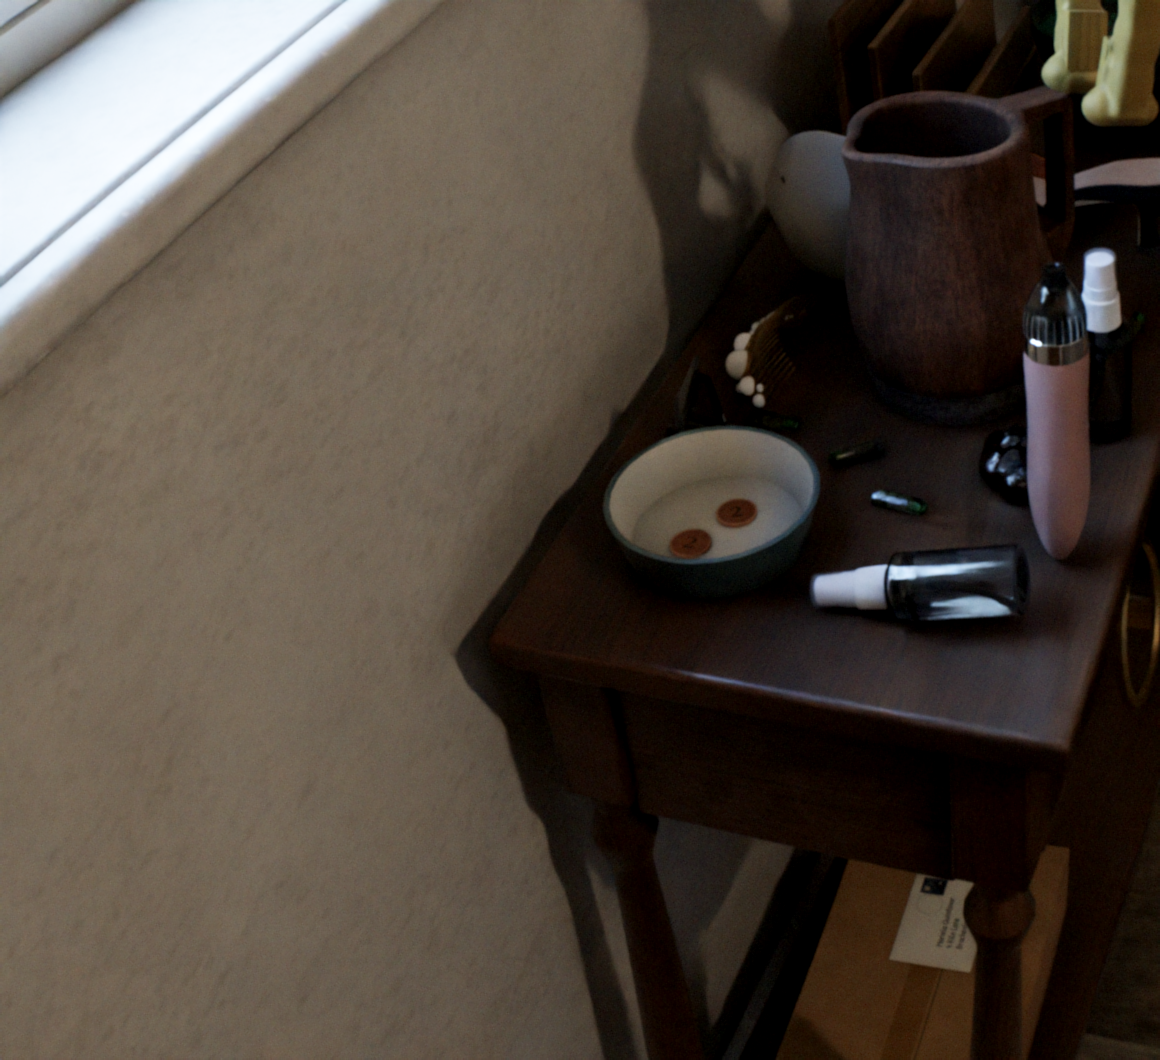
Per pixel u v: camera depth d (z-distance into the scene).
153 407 0.762
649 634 0.941
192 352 0.780
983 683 0.848
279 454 0.847
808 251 1.156
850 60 1.296
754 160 1.333
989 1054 1.023
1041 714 0.821
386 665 0.954
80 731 0.744
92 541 0.737
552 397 1.085
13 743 0.708
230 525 0.820
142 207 0.700
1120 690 1.636
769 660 0.901
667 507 1.015
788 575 0.952
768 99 1.345
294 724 0.885
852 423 1.050
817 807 0.964
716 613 0.941
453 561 1.004
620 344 1.161
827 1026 1.320
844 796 0.947
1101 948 1.399
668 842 1.350
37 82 0.849
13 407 0.687
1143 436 0.971
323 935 0.931
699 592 0.946
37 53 0.867
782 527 0.976
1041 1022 1.357
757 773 0.972
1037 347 0.823
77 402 0.719
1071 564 0.901
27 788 0.718
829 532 0.973
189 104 0.771
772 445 1.001
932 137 1.017
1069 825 1.519
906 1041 1.287
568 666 0.950
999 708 0.832
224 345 0.800
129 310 0.740
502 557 1.054
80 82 0.832
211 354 0.792
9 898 0.714
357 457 0.906
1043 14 1.319
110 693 0.758
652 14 1.147
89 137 0.768
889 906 1.401
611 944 1.279
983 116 0.988
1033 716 0.821
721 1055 1.529
